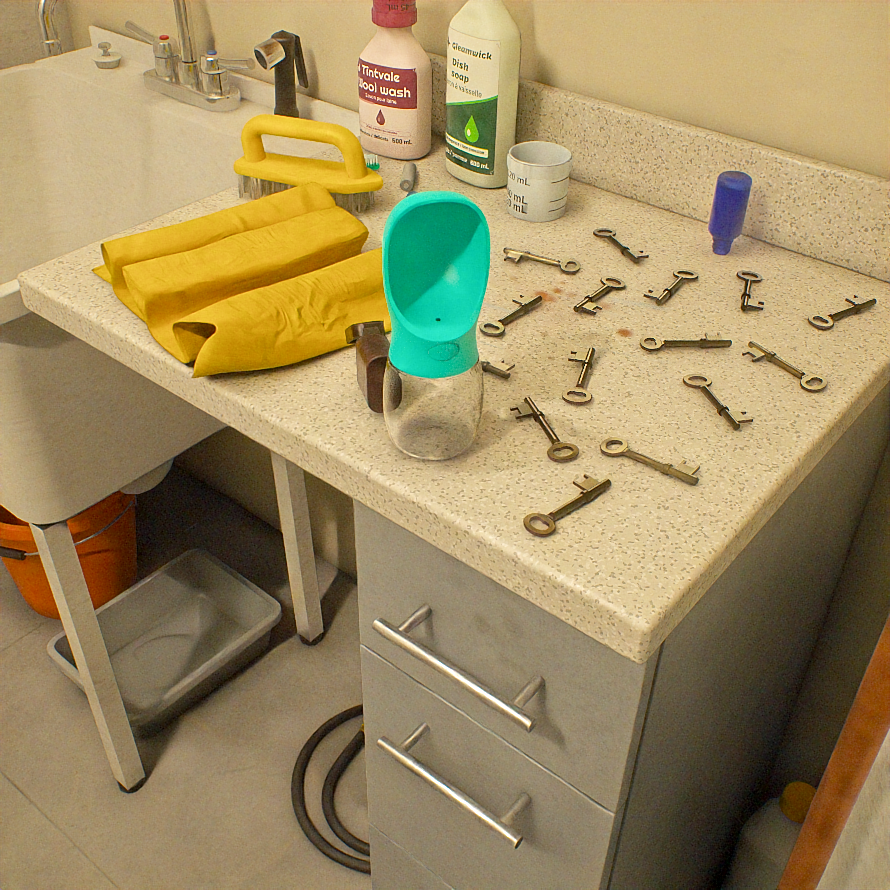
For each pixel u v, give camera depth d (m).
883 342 0.889
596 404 0.807
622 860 0.871
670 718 0.793
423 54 1.132
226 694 1.694
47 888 1.425
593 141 1.108
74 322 0.925
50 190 1.639
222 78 1.398
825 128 0.962
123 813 1.518
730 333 0.896
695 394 0.821
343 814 1.523
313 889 1.430
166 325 0.876
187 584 1.840
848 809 0.608
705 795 1.071
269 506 1.990
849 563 1.177
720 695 0.914
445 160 1.188
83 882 1.432
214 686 1.692
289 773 1.577
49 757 1.592
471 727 0.861
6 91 1.532
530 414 0.787
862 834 0.677
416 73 1.123
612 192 1.126
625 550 0.677
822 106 0.954
